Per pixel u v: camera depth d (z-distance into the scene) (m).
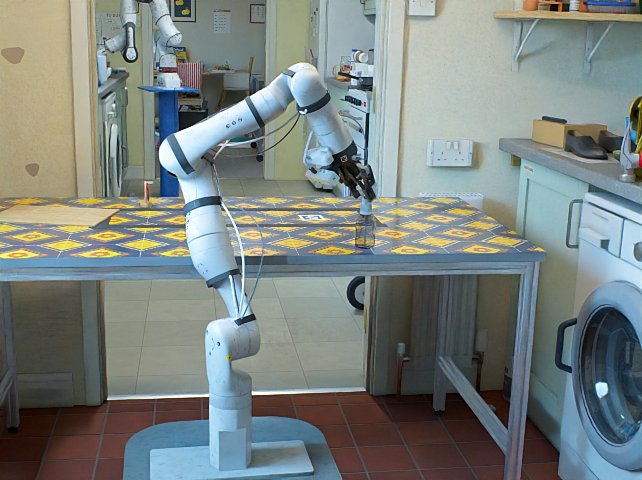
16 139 2.649
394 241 2.120
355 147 1.944
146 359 3.292
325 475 1.865
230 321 1.810
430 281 2.859
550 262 2.555
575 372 2.252
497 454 2.615
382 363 2.988
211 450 1.868
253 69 10.594
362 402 2.960
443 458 2.581
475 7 2.760
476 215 2.457
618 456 2.024
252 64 10.612
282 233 2.172
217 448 1.851
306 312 3.898
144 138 7.109
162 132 5.810
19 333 2.792
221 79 11.167
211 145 1.853
